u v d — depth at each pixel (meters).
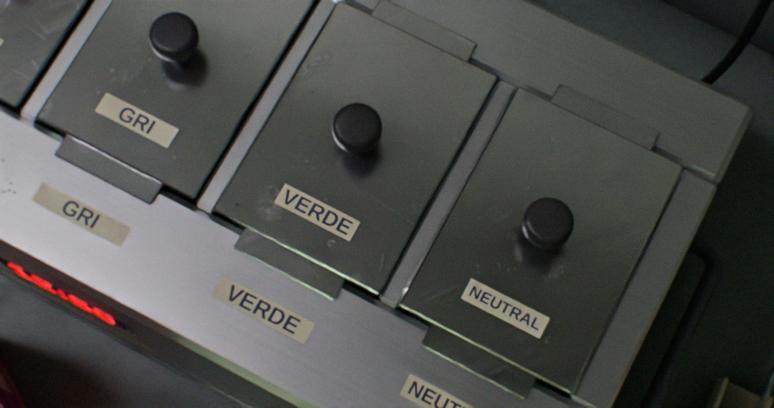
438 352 0.675
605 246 0.690
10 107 0.732
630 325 0.682
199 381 0.814
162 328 0.683
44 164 0.709
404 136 0.709
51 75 0.724
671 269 0.692
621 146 0.707
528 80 0.724
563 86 0.720
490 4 0.738
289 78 0.724
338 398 0.671
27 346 0.853
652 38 0.920
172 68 0.721
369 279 0.685
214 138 0.708
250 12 0.731
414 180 0.701
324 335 0.681
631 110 0.719
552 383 0.669
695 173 0.711
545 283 0.684
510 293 0.683
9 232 0.697
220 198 0.699
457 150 0.707
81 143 0.710
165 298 0.686
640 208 0.697
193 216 0.700
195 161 0.704
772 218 0.880
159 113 0.713
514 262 0.688
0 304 0.862
